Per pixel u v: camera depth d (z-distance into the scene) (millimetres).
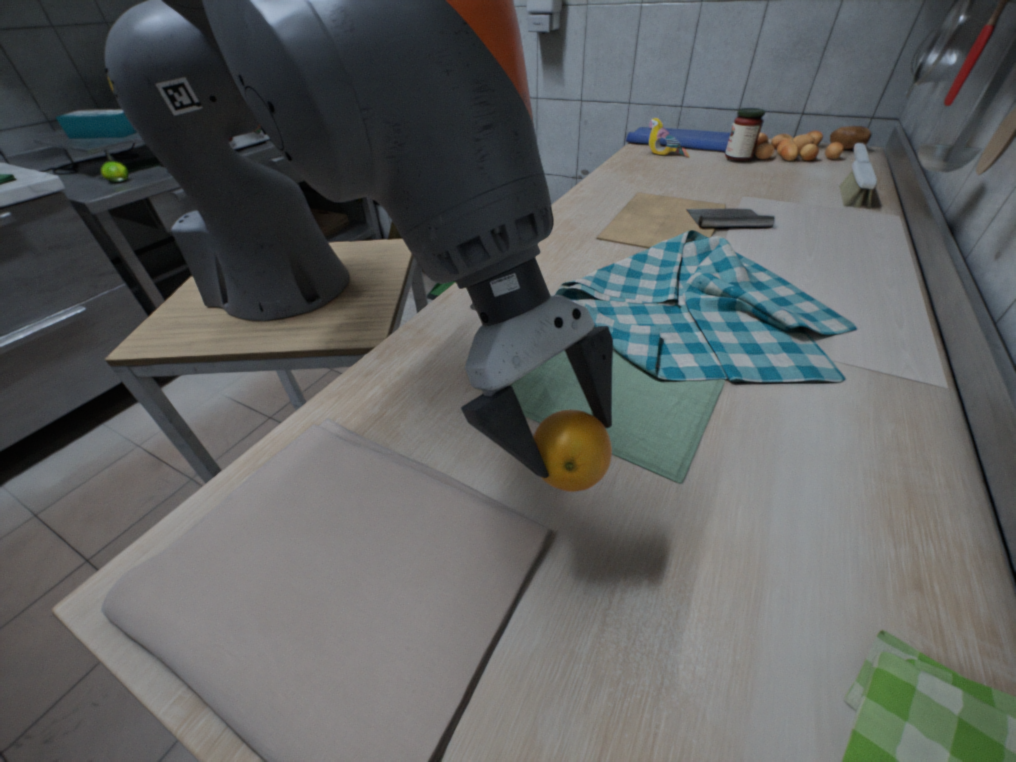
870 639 350
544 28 1628
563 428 329
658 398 559
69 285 1521
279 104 220
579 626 364
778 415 533
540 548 405
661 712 319
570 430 327
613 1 1565
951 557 397
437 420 545
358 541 416
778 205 1026
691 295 709
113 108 1998
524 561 396
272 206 732
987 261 635
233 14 213
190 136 631
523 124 259
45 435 1723
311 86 208
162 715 327
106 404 1846
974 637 348
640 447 501
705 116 1636
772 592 379
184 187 691
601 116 1802
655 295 739
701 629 359
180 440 866
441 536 415
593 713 320
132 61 569
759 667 338
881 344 627
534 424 534
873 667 319
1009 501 417
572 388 578
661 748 304
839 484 457
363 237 2613
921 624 356
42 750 989
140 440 1687
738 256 832
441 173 244
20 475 1578
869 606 368
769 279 769
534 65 1809
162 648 345
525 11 1712
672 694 327
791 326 625
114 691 1070
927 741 283
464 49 225
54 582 1278
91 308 1593
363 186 255
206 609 367
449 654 343
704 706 321
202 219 747
